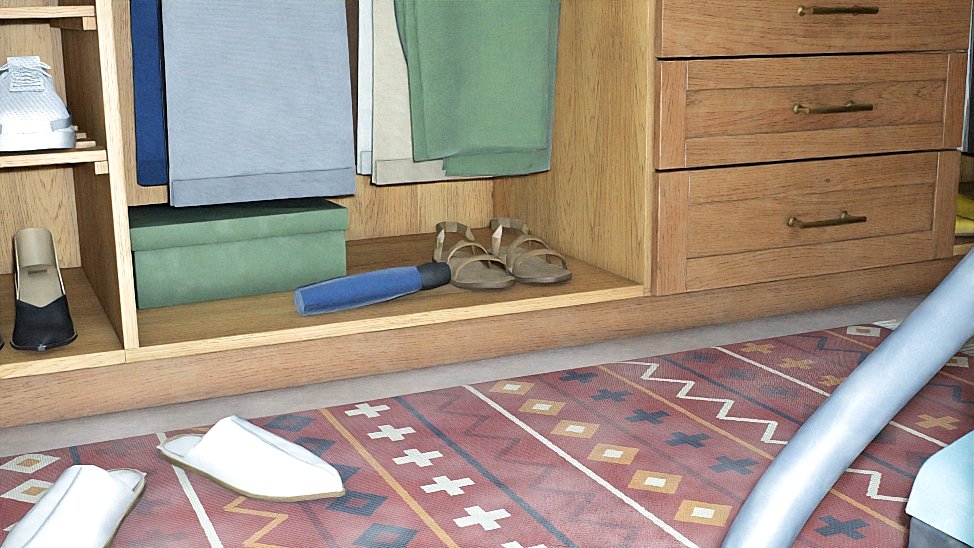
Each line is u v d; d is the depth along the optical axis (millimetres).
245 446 1298
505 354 1803
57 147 1442
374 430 1476
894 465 1341
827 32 1856
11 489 1299
